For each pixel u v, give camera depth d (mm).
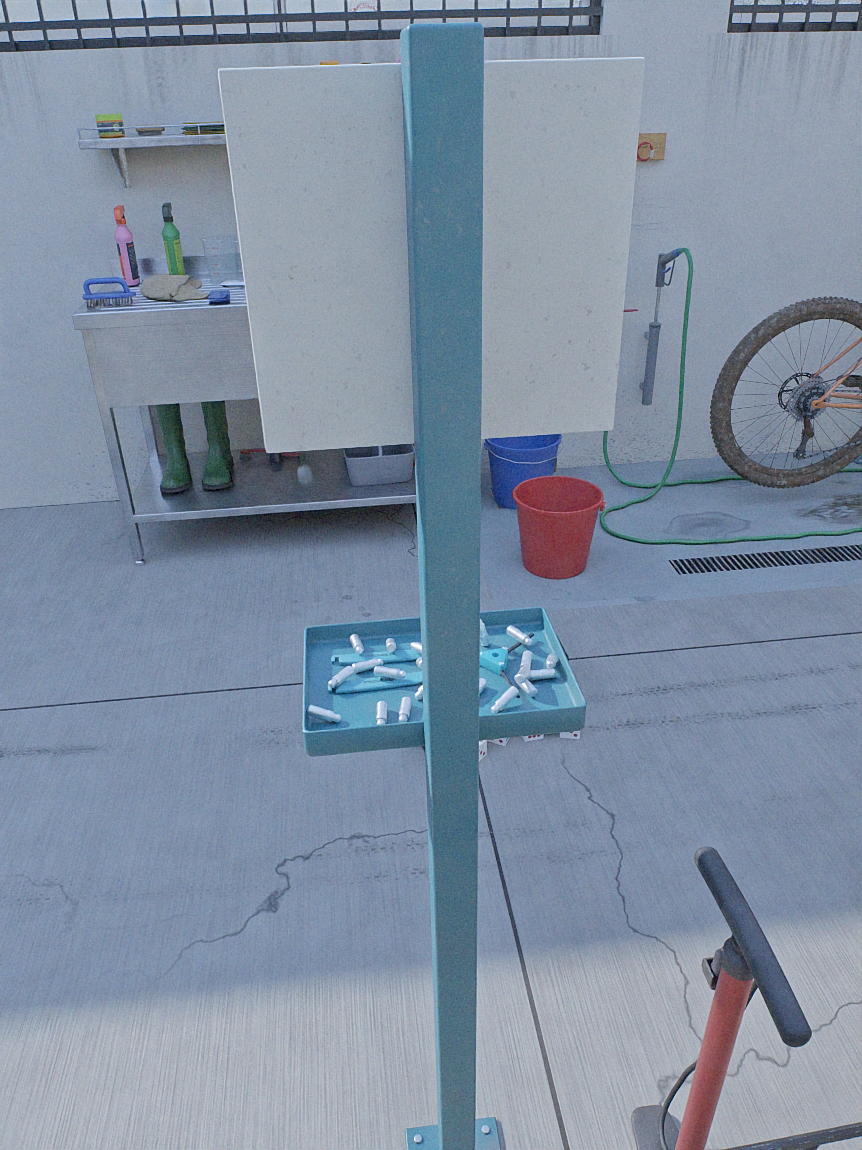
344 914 1719
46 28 2693
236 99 574
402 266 642
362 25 2838
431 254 591
